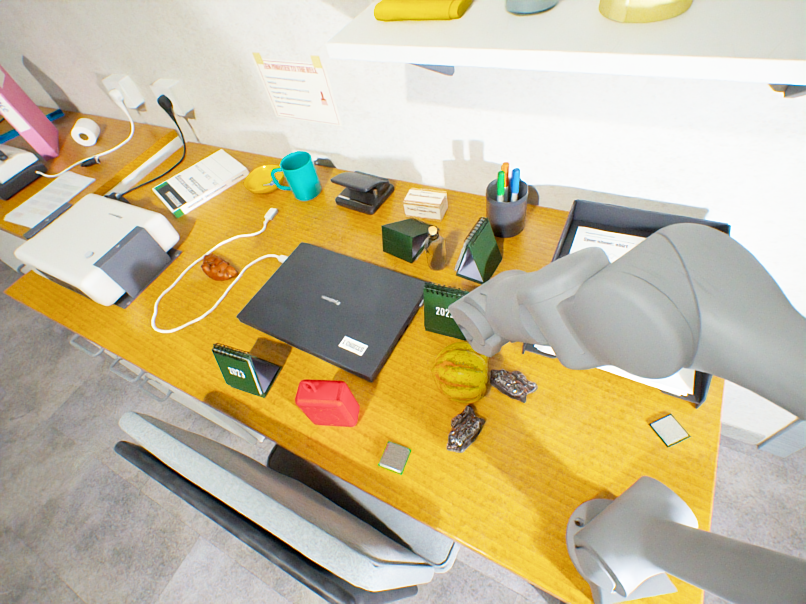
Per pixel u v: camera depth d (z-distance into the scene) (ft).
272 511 1.547
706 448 1.882
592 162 2.591
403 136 3.127
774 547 3.509
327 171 3.706
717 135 2.162
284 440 2.253
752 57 1.270
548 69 1.558
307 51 2.946
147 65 3.895
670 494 1.421
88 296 2.993
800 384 0.573
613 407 2.060
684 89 2.076
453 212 3.104
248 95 3.569
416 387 2.306
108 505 4.731
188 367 2.662
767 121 2.018
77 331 3.034
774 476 3.809
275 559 1.512
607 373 2.168
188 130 4.403
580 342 0.917
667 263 0.699
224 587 4.036
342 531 1.557
